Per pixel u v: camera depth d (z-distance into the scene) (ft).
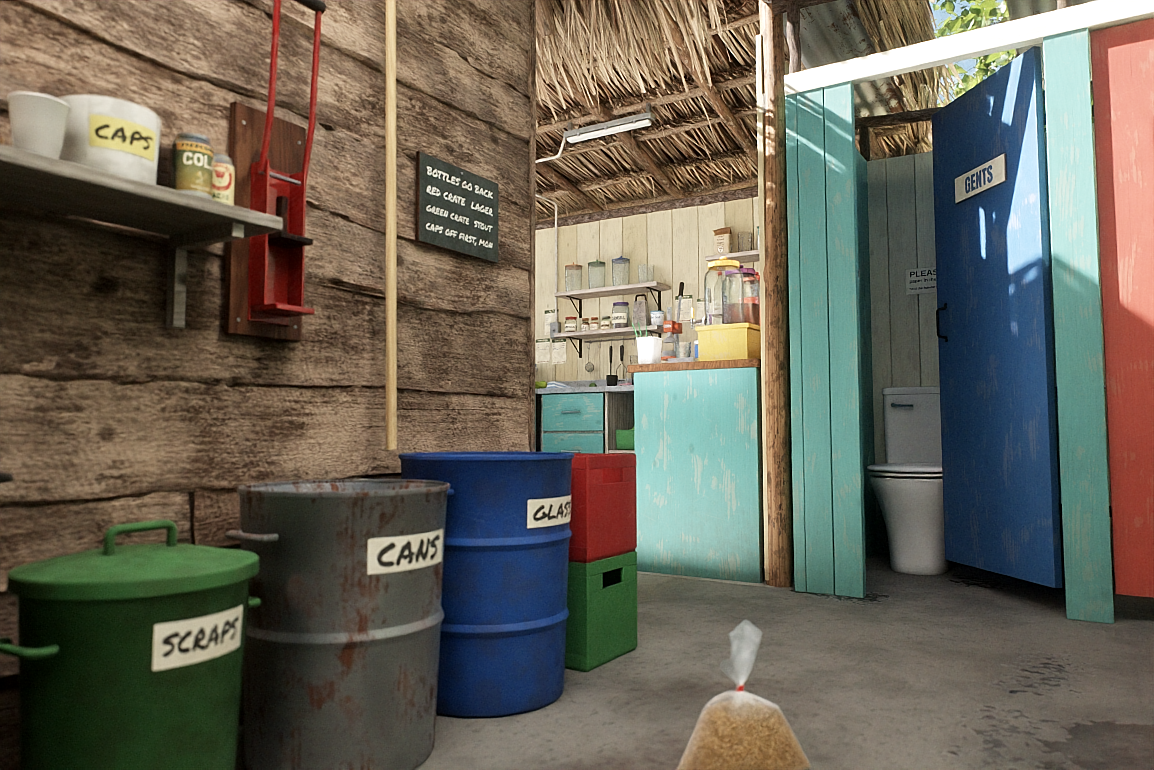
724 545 10.941
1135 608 9.145
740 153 17.532
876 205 13.744
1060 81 8.931
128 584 3.457
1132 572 8.391
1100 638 7.816
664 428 11.512
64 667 3.451
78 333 4.691
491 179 7.985
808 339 10.258
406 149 7.025
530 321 8.450
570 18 10.954
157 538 5.041
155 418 5.058
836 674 6.662
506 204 8.227
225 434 5.448
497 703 5.647
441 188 7.260
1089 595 8.528
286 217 5.616
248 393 5.624
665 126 16.894
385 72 6.848
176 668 3.593
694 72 14.723
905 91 15.371
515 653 5.698
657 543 11.471
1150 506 8.341
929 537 11.262
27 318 4.470
